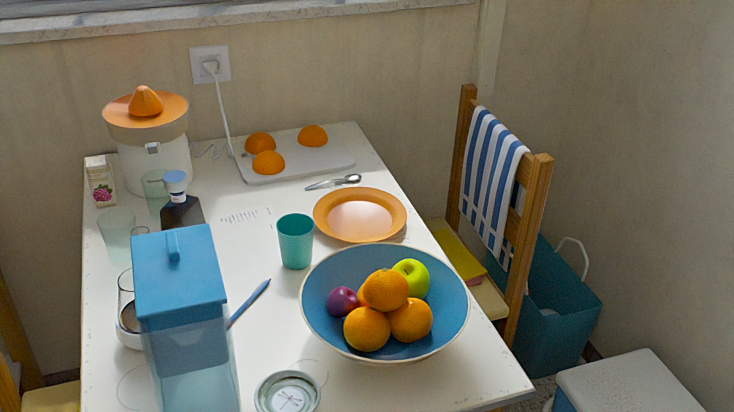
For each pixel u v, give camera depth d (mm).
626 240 1744
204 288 795
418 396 977
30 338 1731
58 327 1741
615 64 1670
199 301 776
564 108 1896
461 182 1654
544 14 1692
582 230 1926
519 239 1442
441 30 1618
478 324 1101
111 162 1474
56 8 1360
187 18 1380
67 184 1521
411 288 1047
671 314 1627
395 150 1780
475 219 1620
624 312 1803
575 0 1699
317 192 1404
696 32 1408
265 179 1417
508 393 987
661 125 1552
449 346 1059
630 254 1738
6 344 1621
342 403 962
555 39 1748
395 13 1552
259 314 1104
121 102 1337
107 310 1100
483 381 1004
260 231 1283
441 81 1703
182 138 1349
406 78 1663
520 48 1727
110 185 1309
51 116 1421
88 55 1374
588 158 1841
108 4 1388
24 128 1416
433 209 1950
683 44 1448
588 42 1757
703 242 1488
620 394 1492
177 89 1480
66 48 1352
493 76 1694
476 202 1598
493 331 1089
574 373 1537
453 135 1817
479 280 1596
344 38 1545
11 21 1327
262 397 951
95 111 1446
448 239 1693
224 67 1476
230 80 1510
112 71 1410
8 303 1559
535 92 1827
